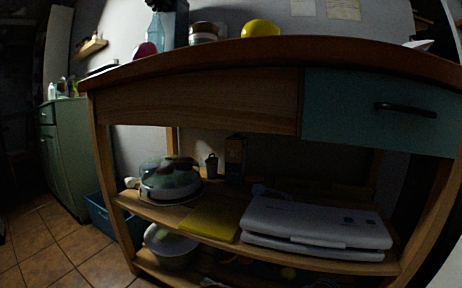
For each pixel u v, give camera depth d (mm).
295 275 577
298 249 334
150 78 358
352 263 291
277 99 270
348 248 298
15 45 1269
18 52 1635
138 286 618
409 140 185
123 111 417
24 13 733
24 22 965
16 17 812
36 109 959
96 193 1006
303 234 325
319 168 695
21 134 1985
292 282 551
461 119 129
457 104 129
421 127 172
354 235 293
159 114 369
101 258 728
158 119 374
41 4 914
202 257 713
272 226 353
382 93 190
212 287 561
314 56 199
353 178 644
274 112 277
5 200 905
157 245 587
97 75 378
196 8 718
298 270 620
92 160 1048
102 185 545
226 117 311
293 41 204
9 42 1127
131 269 667
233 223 455
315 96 231
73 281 529
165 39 668
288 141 722
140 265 627
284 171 759
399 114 185
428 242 190
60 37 1125
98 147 502
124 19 907
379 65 167
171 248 581
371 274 258
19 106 1864
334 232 312
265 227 356
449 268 125
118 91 410
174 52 275
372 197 518
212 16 703
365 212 364
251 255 361
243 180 723
